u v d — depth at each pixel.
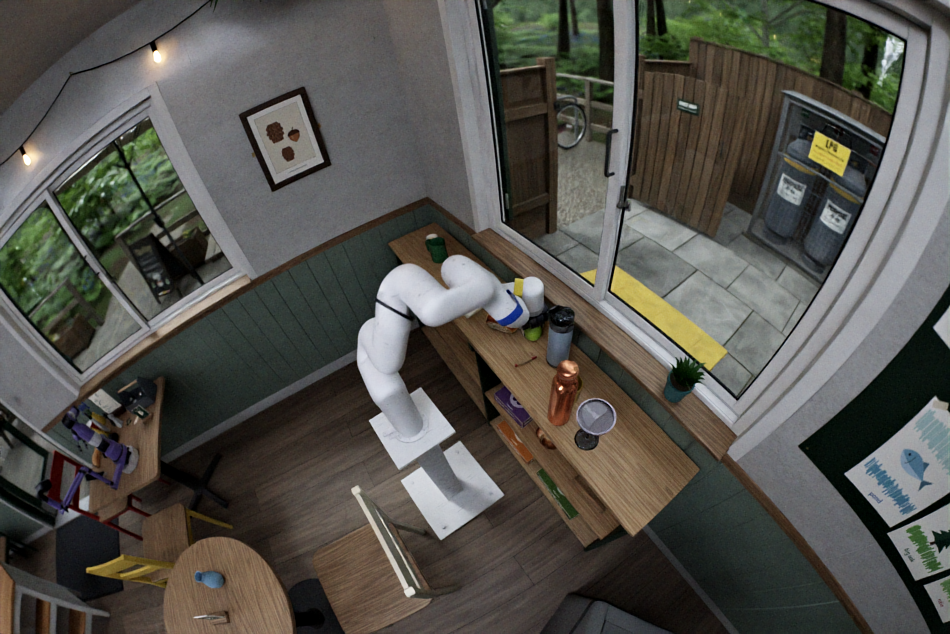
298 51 1.096
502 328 1.329
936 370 0.164
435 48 1.029
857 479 0.339
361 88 1.352
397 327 0.755
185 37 0.787
